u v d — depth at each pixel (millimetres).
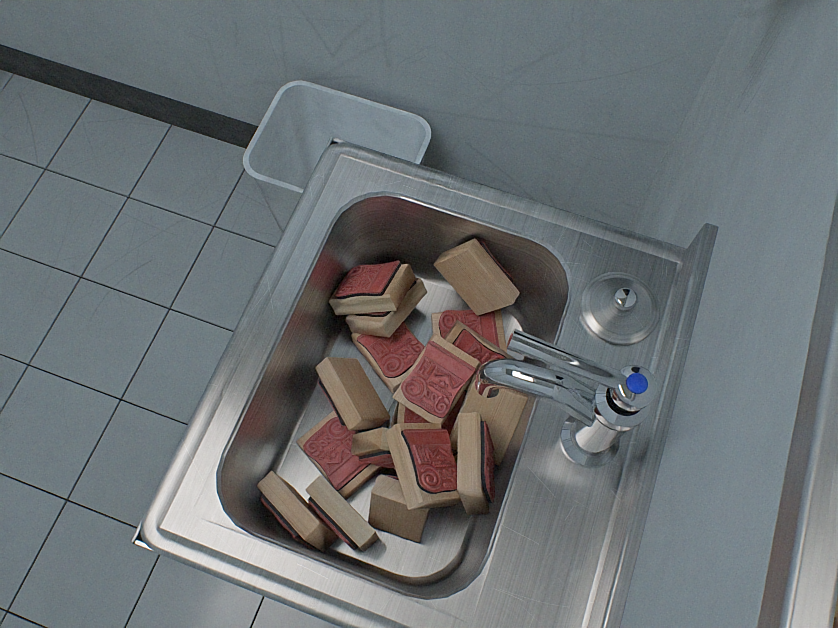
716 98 913
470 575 609
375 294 730
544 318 761
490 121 1329
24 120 1734
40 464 1436
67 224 1633
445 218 727
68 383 1497
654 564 502
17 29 1611
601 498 616
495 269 736
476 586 590
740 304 509
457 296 817
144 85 1629
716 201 704
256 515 688
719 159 760
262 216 1643
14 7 1542
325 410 768
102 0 1417
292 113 1419
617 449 625
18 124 1730
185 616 1336
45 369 1508
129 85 1650
